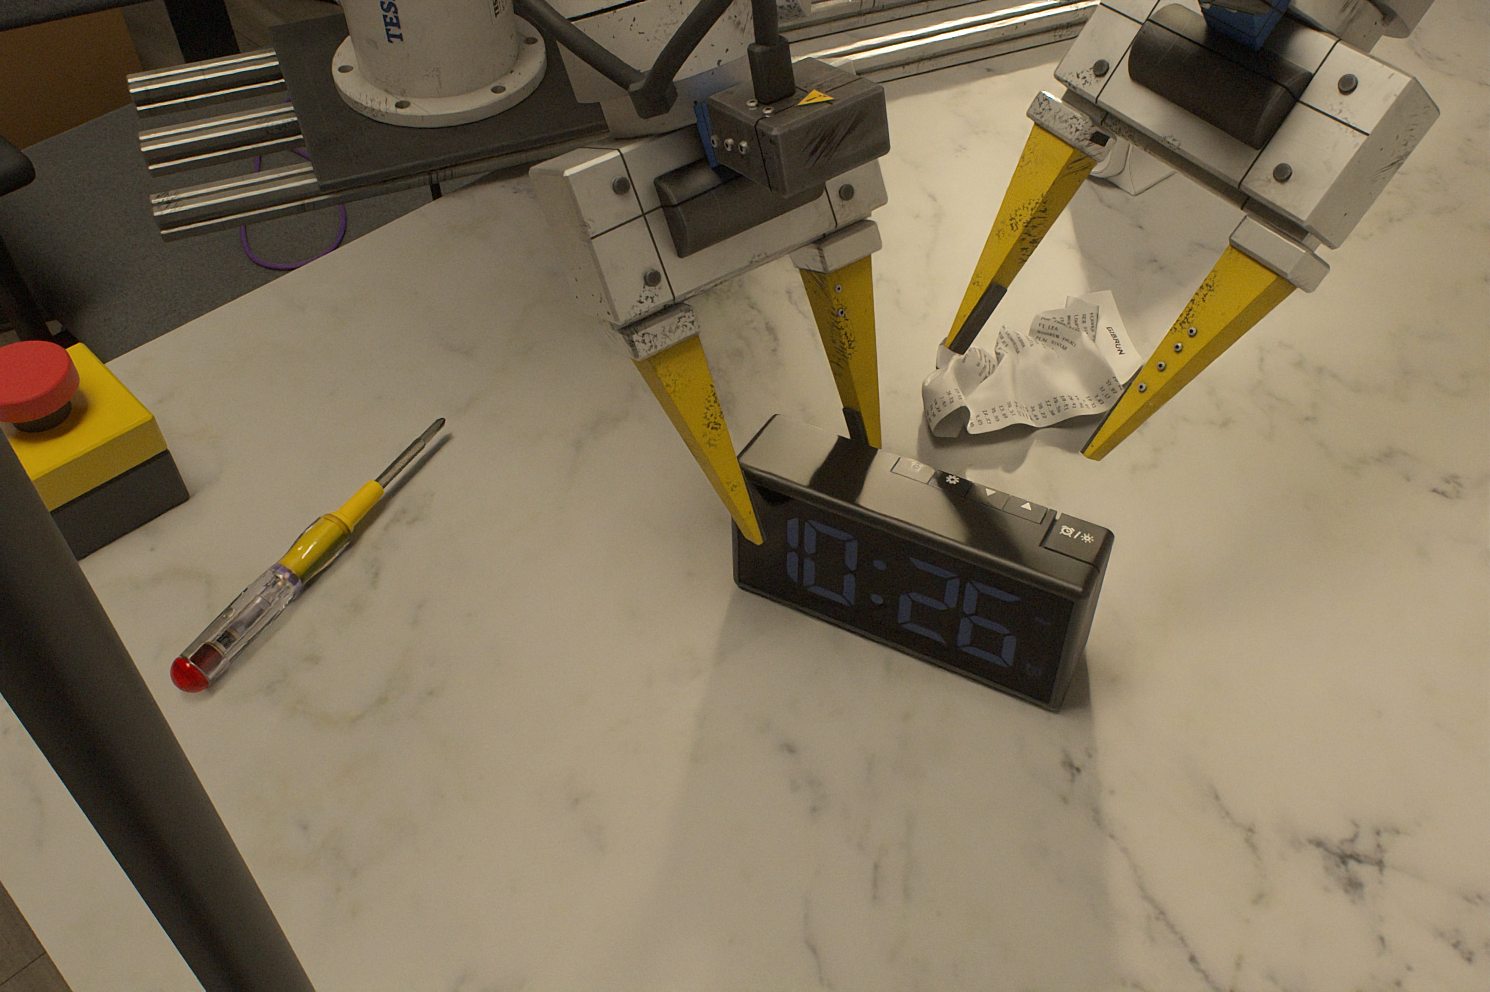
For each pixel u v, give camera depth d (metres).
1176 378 0.522
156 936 0.518
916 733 0.573
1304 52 0.492
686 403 0.534
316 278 0.772
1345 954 0.509
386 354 0.730
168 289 1.328
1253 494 0.659
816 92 0.443
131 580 0.631
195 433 0.692
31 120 2.240
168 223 0.788
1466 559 0.632
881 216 0.806
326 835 0.545
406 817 0.549
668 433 0.690
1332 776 0.558
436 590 0.625
